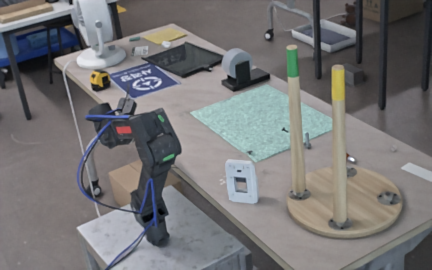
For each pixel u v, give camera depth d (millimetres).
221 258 1606
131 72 2591
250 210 1700
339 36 4559
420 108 3568
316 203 1662
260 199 1739
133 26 5257
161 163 1475
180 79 2487
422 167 1796
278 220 1651
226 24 5077
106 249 1681
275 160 1905
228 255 1616
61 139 3669
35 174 3359
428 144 3233
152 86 2452
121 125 1547
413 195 1687
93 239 1724
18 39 4904
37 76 4527
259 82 2389
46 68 4642
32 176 3344
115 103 2356
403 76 3943
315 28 3862
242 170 1680
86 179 3266
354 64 4170
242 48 4603
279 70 4204
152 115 1464
